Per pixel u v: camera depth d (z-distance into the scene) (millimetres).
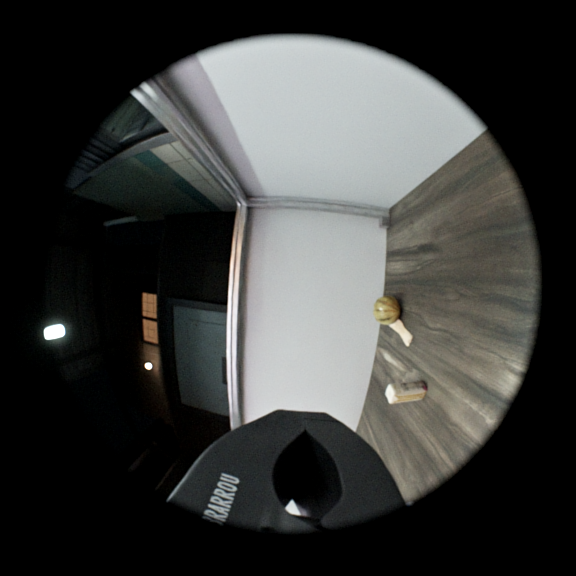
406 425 417
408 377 489
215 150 417
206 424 1364
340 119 296
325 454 56
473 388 225
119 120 1151
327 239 790
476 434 155
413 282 544
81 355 983
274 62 158
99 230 1268
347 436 65
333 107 264
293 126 336
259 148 427
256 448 54
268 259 803
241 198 691
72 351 895
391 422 507
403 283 611
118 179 639
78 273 1094
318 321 801
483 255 253
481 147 183
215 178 518
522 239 141
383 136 320
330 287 794
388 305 592
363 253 784
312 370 808
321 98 243
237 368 808
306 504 57
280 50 129
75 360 880
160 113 205
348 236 785
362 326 792
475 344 255
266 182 633
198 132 320
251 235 804
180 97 206
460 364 287
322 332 801
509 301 179
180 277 1344
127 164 539
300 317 804
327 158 455
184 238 1338
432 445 270
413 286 542
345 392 804
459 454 166
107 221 1454
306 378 810
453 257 354
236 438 59
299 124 328
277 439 62
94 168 453
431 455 252
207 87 199
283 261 801
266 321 811
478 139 180
